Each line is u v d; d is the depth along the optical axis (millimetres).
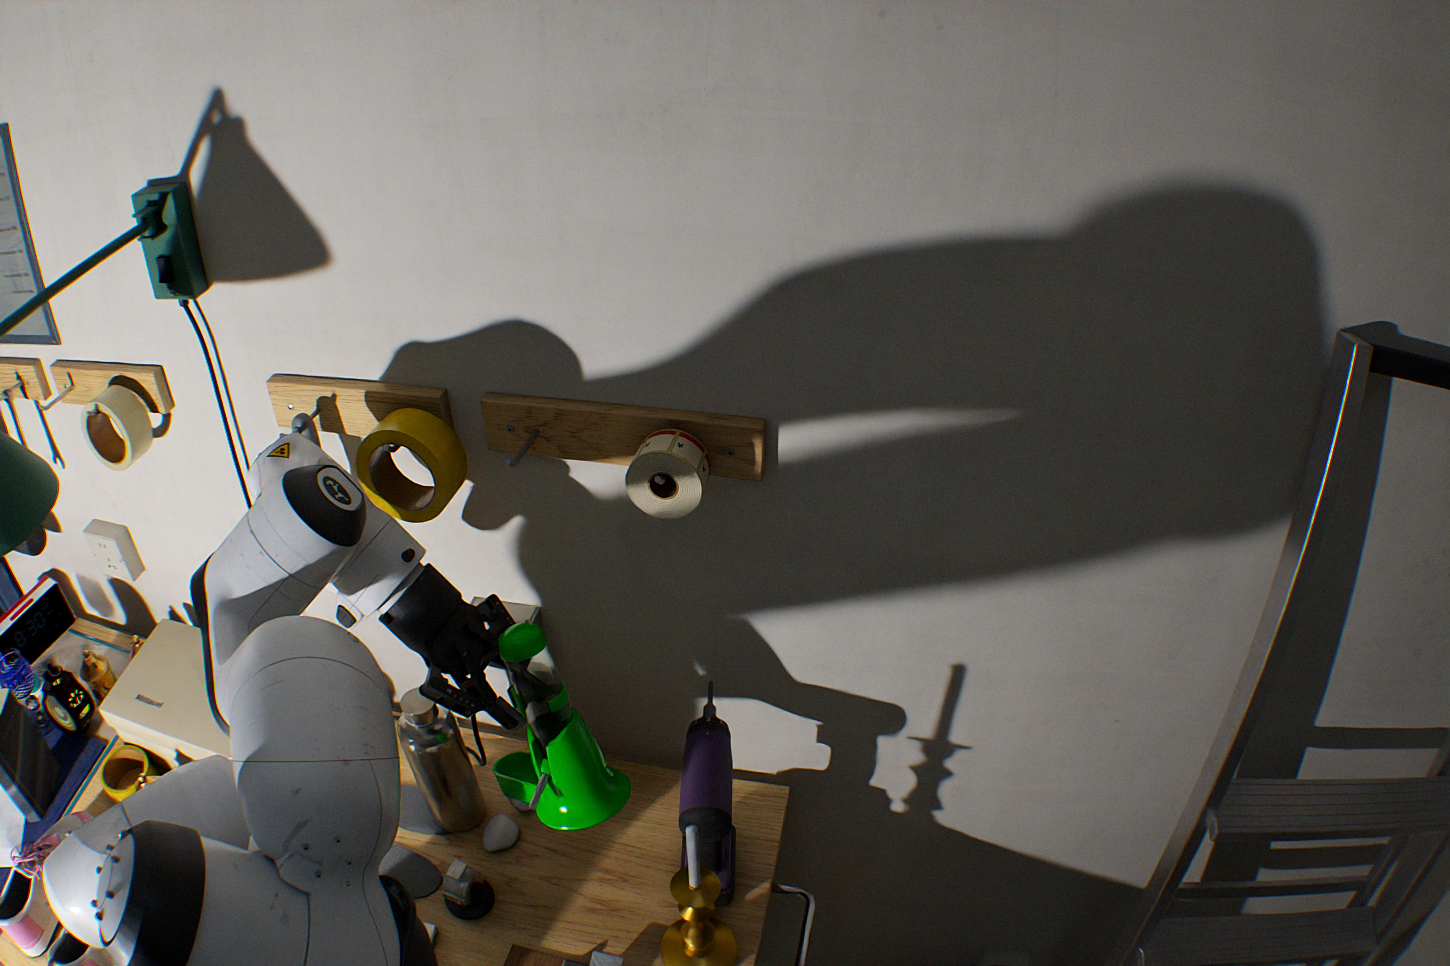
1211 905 1215
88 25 715
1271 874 1146
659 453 814
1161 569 863
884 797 1159
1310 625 863
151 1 694
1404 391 685
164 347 957
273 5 689
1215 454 776
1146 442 786
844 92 666
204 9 696
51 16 709
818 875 1307
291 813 428
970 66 632
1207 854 1133
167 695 1088
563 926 977
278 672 493
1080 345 747
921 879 1269
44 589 1263
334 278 856
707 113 698
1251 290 678
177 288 866
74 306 950
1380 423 710
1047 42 606
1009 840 1174
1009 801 1122
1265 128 595
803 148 700
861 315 776
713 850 948
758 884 1027
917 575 929
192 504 1110
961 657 985
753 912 996
